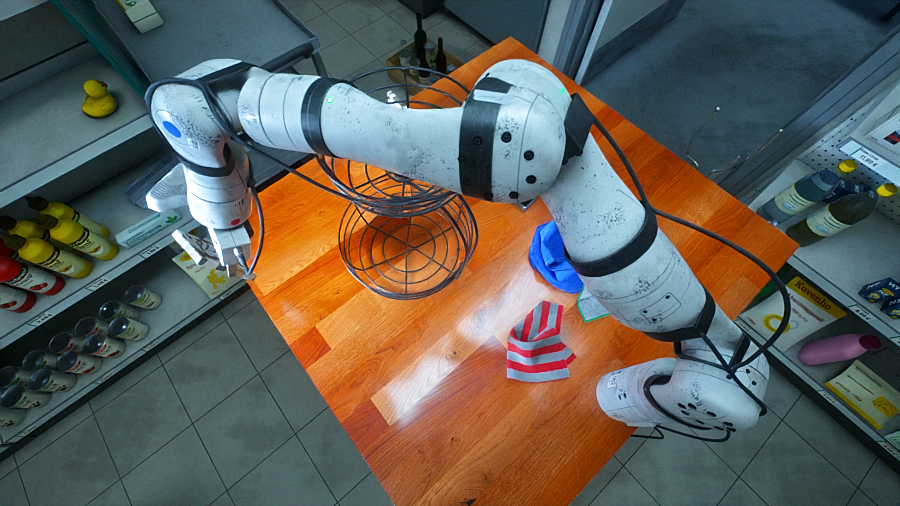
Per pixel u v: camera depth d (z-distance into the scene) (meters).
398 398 0.733
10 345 1.490
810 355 1.362
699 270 0.829
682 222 0.348
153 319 1.523
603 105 1.030
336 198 0.924
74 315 1.536
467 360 0.760
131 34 1.120
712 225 0.874
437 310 0.804
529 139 0.257
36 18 0.931
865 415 1.316
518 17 2.001
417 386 0.742
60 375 1.373
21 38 0.938
